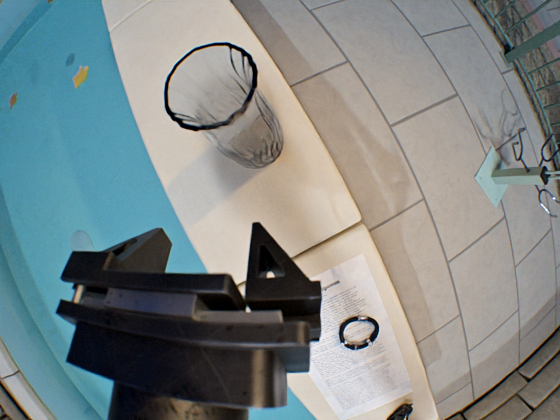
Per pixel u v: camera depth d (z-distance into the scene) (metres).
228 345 0.061
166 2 0.324
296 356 0.072
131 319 0.065
